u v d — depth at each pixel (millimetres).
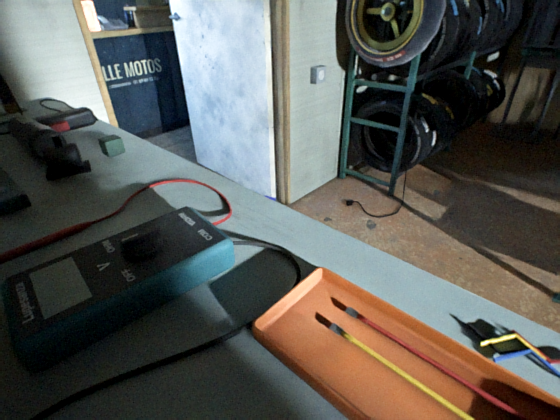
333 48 1894
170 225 328
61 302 248
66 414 216
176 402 220
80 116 662
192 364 243
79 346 247
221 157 2400
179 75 3238
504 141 2904
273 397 221
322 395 216
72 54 1011
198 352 251
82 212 422
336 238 362
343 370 232
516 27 2659
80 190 472
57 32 967
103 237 376
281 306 273
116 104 2914
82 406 220
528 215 1956
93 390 226
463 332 259
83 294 254
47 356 234
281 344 251
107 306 250
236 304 289
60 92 1024
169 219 337
